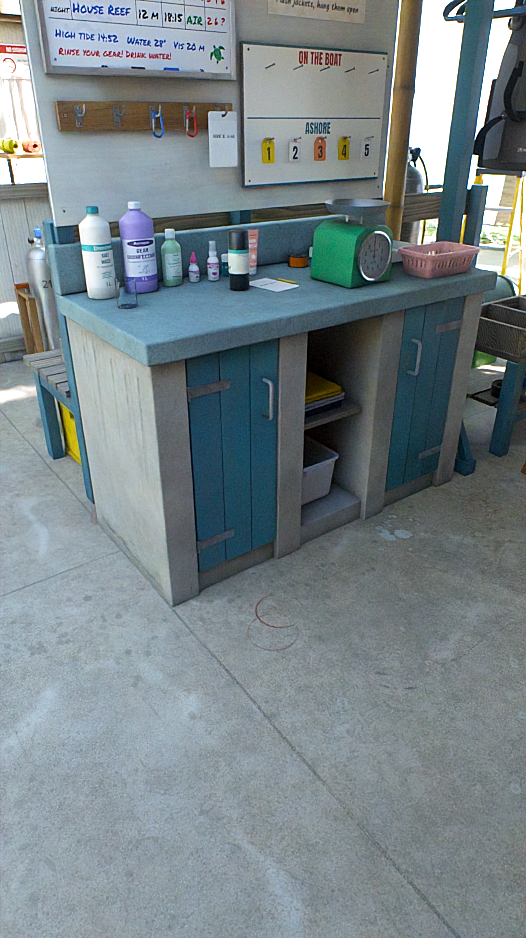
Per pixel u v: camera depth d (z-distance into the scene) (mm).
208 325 1585
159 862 1247
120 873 1229
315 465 2180
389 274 2004
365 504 2272
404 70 2342
